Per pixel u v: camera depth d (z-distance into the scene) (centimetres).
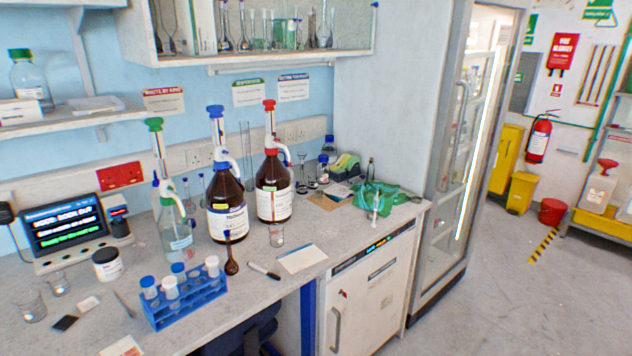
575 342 185.3
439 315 203.0
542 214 299.8
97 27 106.6
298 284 101.3
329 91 186.3
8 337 79.7
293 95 170.1
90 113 92.0
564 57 268.6
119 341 80.0
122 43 108.4
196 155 137.9
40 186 105.3
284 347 164.0
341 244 118.7
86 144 115.1
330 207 142.0
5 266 103.3
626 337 188.2
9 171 102.8
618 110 253.7
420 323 197.2
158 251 112.7
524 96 293.1
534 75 283.7
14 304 89.3
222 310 90.0
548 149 299.2
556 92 282.6
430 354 178.2
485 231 288.9
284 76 162.6
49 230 104.8
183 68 129.3
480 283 229.2
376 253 138.2
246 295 95.3
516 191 310.2
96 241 112.6
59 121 85.7
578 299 215.9
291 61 128.0
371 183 159.1
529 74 285.5
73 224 109.0
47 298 91.8
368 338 159.5
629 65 240.5
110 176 117.9
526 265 247.4
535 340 186.6
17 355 75.4
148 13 86.6
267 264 107.9
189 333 82.9
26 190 103.0
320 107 185.5
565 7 262.0
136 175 124.0
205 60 100.9
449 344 184.0
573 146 284.0
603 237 282.6
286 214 129.4
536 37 282.7
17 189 101.4
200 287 88.5
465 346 182.9
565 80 275.6
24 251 110.5
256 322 115.3
